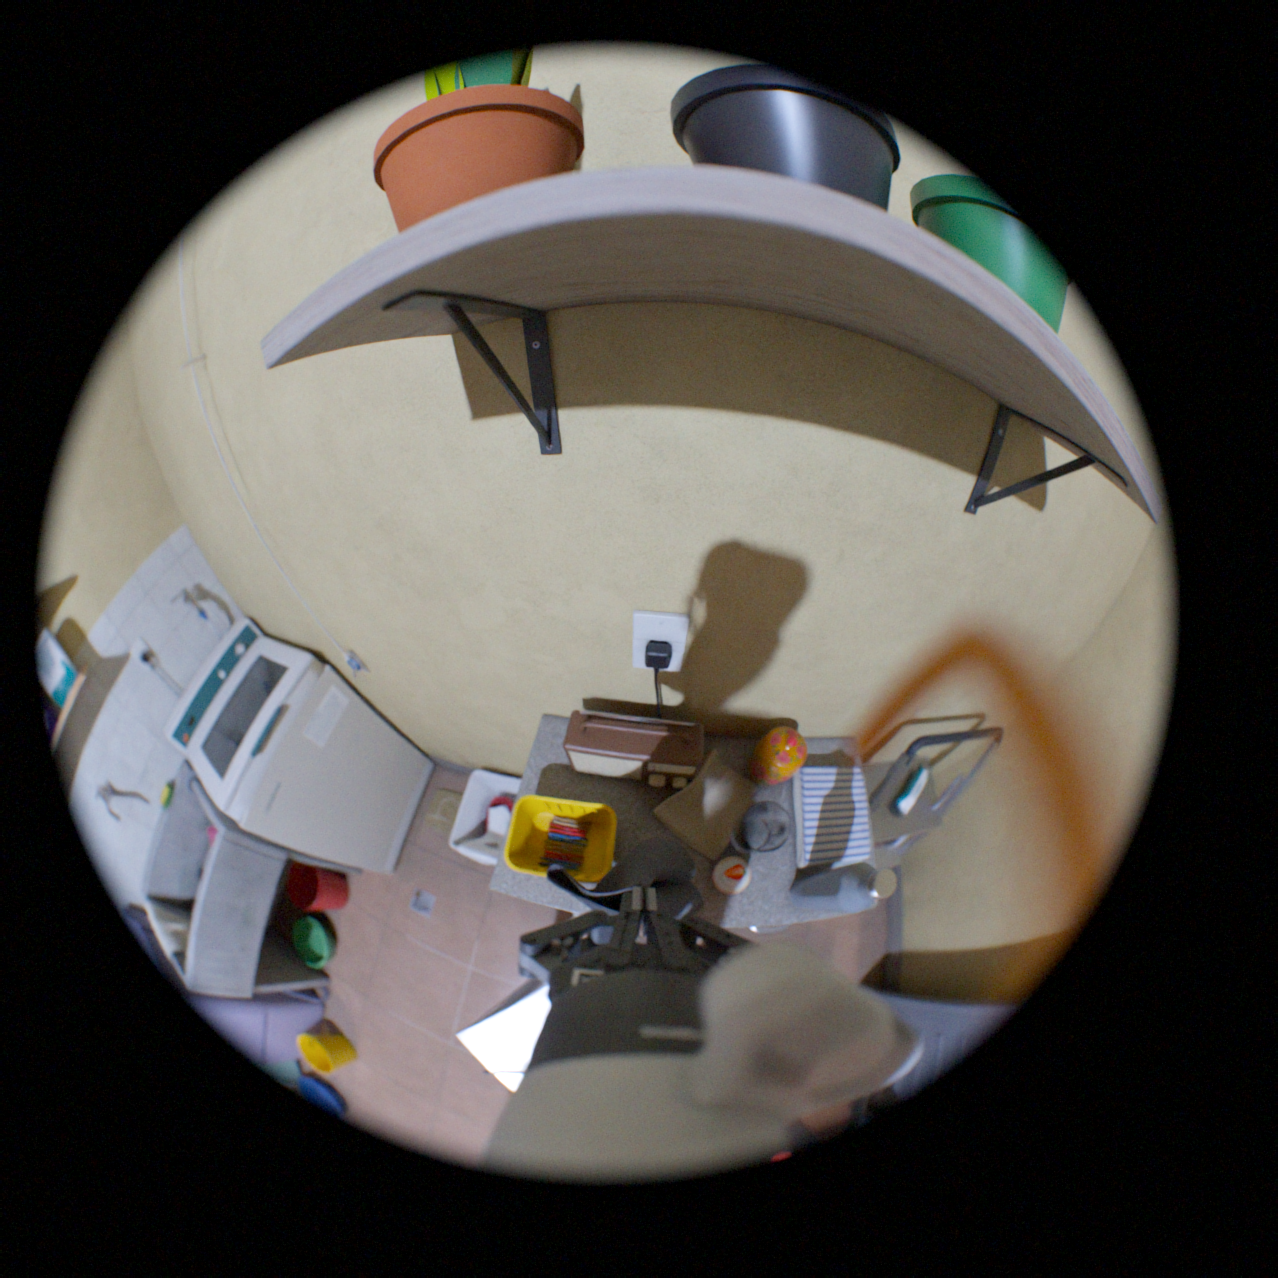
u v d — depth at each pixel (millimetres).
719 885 396
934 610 325
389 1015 447
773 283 98
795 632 411
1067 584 184
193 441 283
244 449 312
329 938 629
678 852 329
